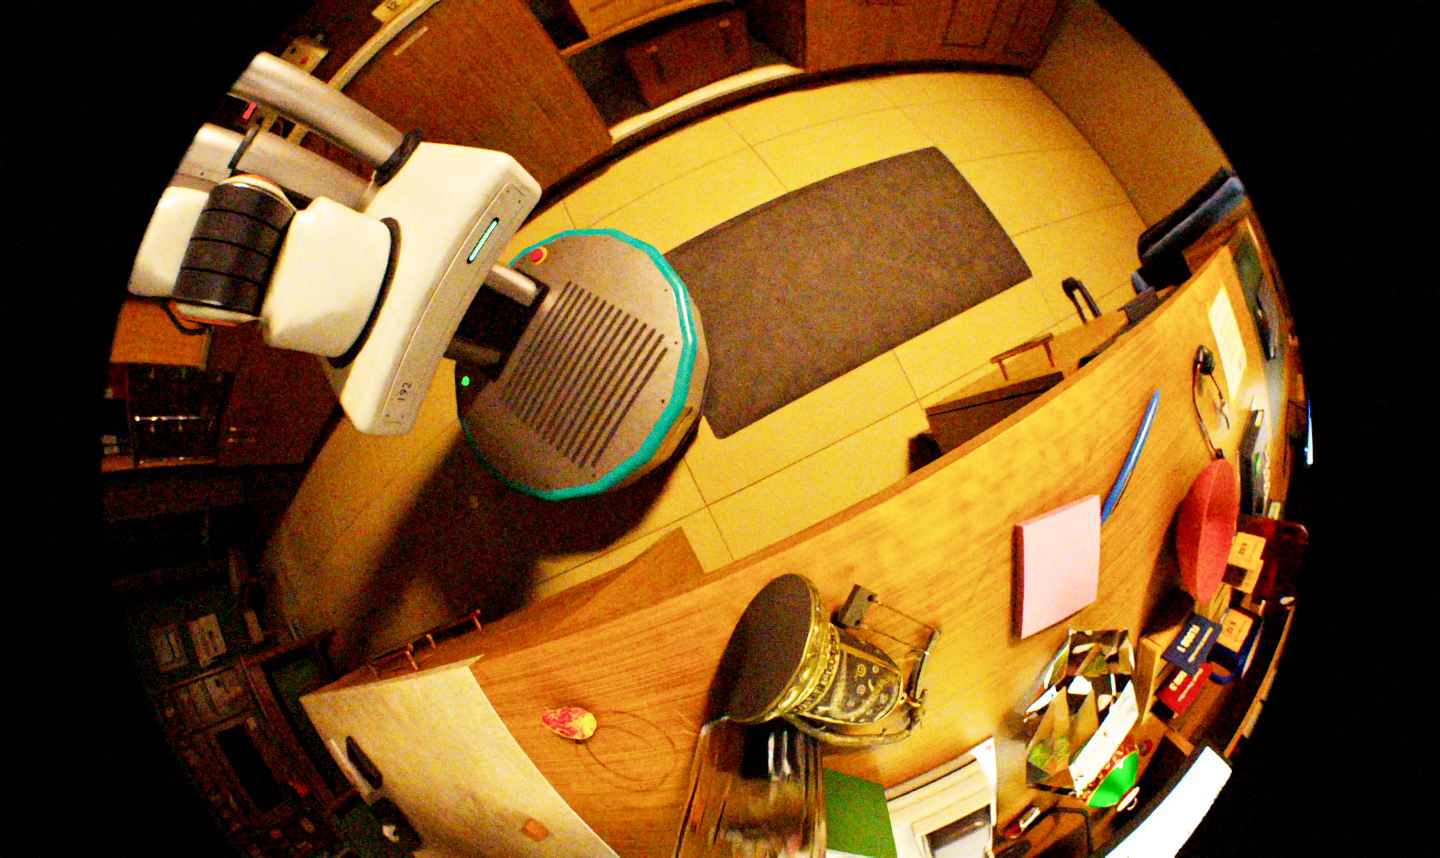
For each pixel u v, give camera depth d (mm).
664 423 721
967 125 758
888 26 515
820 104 858
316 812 1124
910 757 190
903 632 191
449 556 1155
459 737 262
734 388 953
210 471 721
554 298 750
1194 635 86
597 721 228
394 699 281
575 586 931
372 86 256
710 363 871
